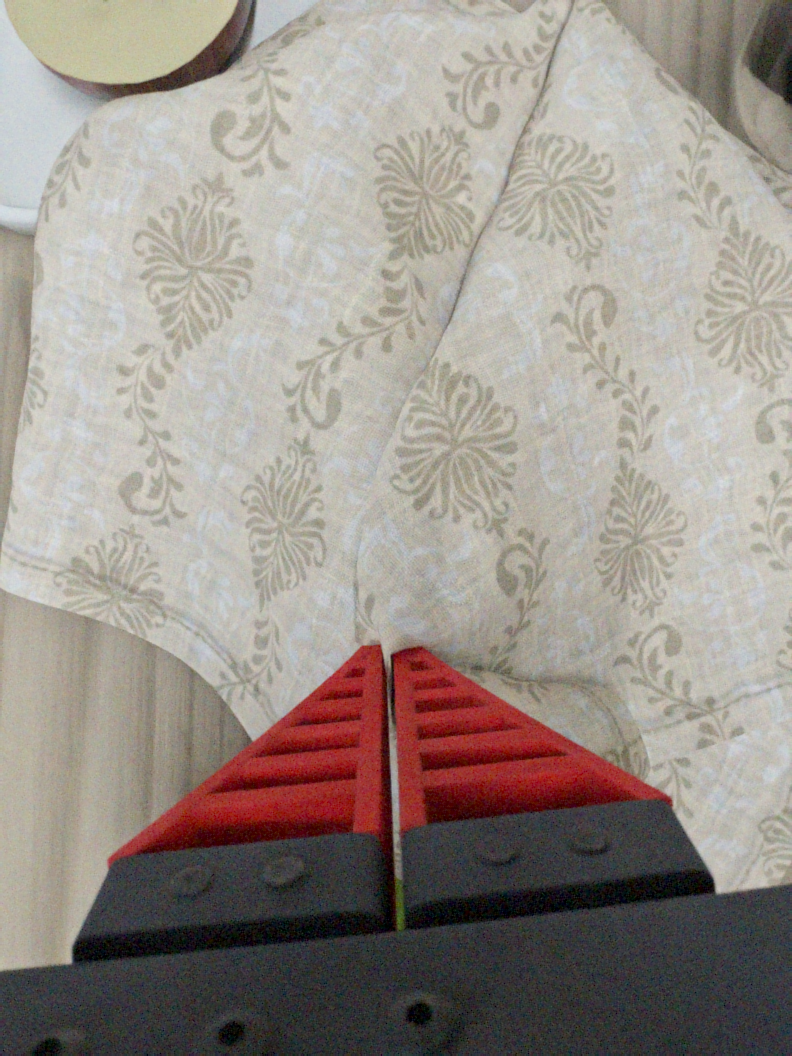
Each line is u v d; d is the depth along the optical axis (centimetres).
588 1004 5.7
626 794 9.0
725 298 18.7
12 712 21.0
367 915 7.5
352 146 17.4
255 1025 5.7
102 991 6.3
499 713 11.5
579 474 17.8
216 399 18.7
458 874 7.8
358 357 16.8
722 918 6.4
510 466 16.5
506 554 16.1
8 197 20.4
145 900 7.9
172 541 20.1
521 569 16.4
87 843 21.0
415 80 18.0
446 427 16.1
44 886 21.0
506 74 19.0
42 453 19.6
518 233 17.1
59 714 21.0
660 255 18.0
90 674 21.0
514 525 16.4
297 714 12.3
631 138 17.6
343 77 17.3
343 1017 5.8
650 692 20.1
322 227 17.2
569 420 17.5
